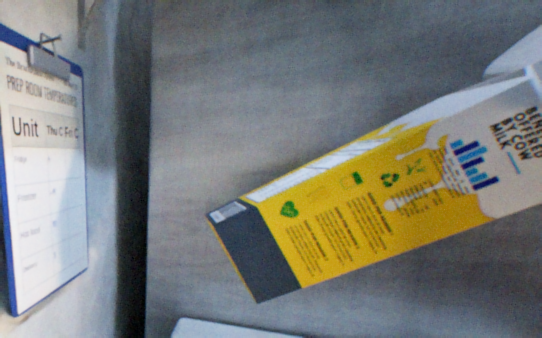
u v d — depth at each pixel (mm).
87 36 565
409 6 455
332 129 521
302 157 547
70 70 481
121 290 837
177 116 627
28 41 389
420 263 503
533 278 451
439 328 508
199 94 601
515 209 257
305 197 300
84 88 570
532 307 457
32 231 420
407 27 460
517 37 416
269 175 574
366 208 287
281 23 525
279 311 610
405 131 281
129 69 761
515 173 252
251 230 320
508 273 461
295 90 533
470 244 473
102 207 683
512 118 246
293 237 310
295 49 523
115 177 736
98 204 664
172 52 609
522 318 463
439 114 274
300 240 309
